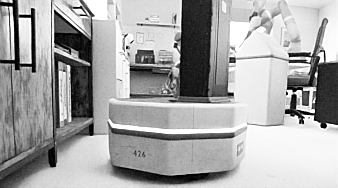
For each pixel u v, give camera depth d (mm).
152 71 5673
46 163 1012
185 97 905
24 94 711
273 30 6225
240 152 962
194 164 818
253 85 2331
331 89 2097
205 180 870
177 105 778
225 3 940
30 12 728
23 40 693
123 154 864
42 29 820
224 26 950
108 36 1597
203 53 862
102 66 1617
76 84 1577
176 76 1283
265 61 2232
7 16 609
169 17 5896
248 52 2344
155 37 5895
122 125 854
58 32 1478
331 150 1394
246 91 2387
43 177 853
